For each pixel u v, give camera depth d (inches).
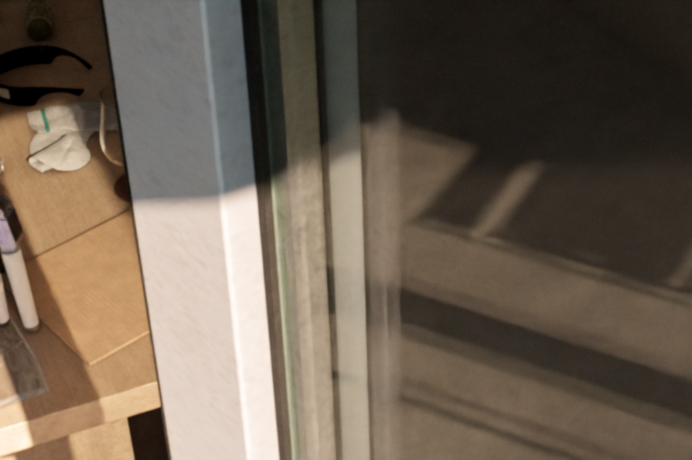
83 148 77.81
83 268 69.40
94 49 87.39
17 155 78.05
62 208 73.83
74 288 68.15
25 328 65.76
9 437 61.10
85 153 77.45
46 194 74.91
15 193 75.08
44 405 61.84
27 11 89.61
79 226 72.50
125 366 63.76
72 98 82.76
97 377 63.22
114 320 66.13
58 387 62.76
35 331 65.91
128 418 102.85
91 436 81.40
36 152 78.03
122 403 62.72
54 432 62.01
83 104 81.89
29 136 79.58
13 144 78.97
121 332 65.42
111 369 63.62
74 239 71.34
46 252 70.54
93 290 67.99
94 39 88.42
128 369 63.59
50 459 81.07
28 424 61.14
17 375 63.46
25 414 61.41
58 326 65.90
